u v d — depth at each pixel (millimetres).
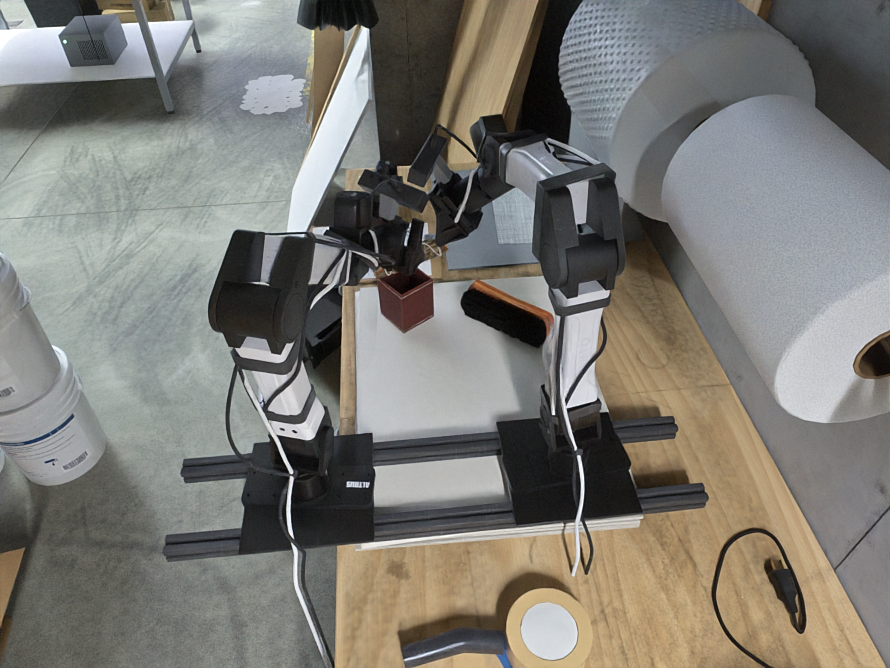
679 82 796
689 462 1117
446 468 1071
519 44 1818
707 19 794
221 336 2559
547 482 999
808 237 562
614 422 1104
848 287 514
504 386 1202
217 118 3945
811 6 932
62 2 4696
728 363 1263
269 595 1806
